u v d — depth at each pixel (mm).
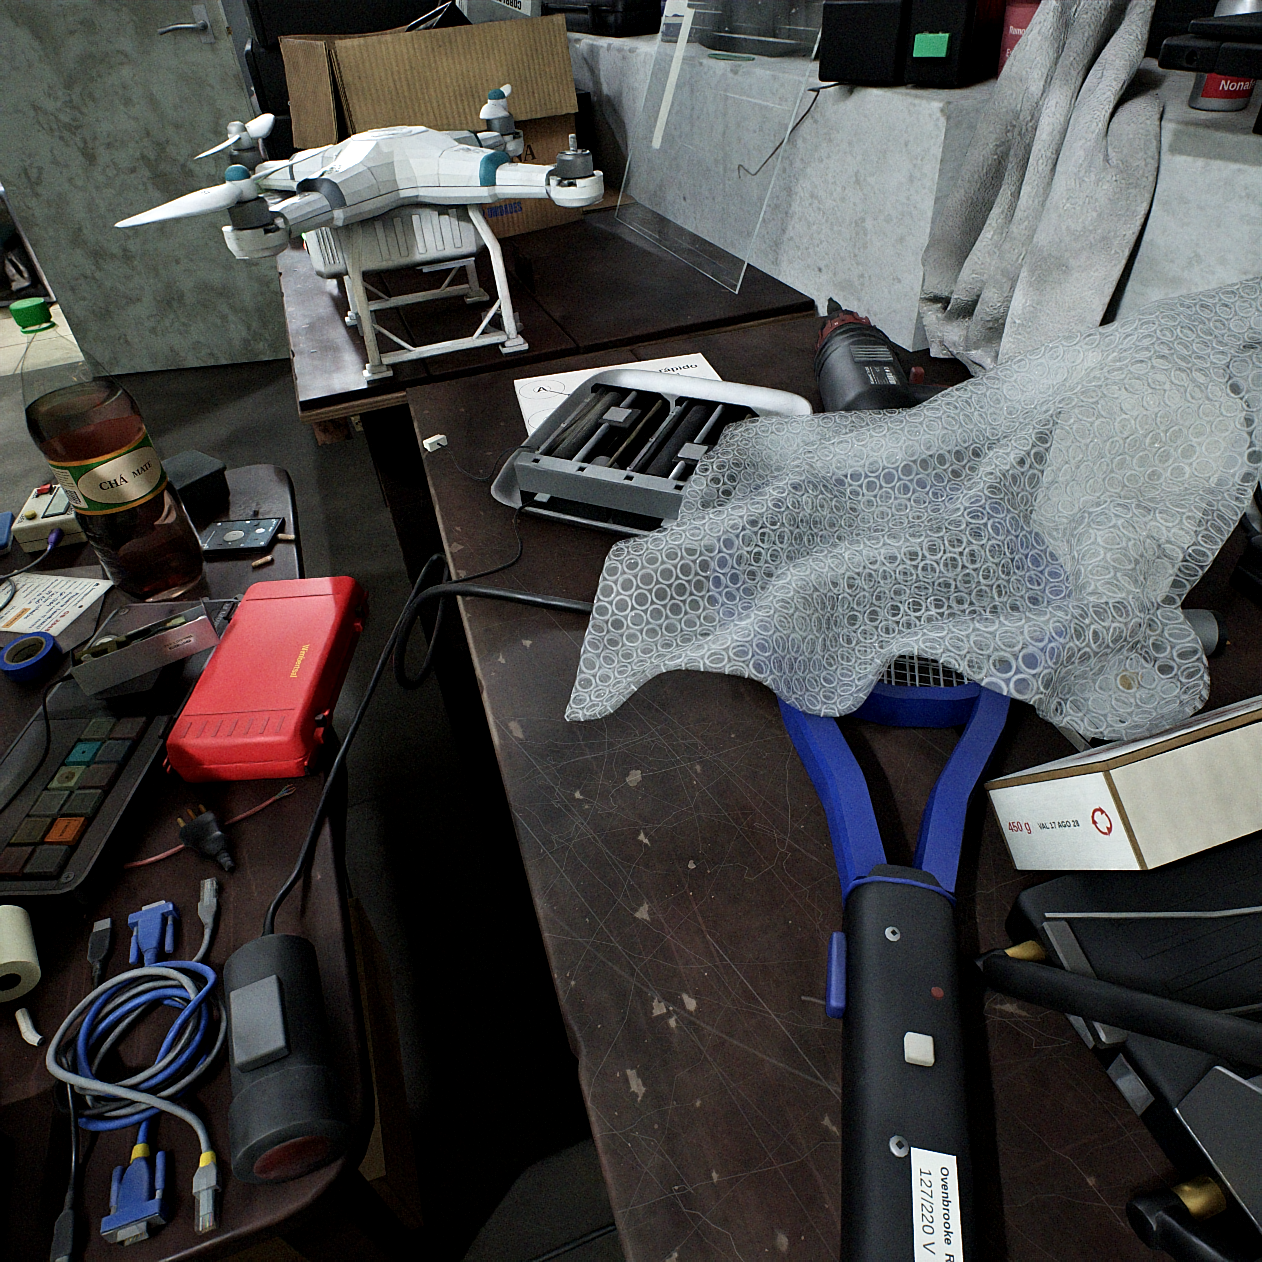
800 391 677
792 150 810
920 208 666
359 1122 518
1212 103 531
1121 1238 233
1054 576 434
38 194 2639
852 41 664
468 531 542
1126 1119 257
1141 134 524
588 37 1255
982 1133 256
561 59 1002
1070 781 282
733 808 359
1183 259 533
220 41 2421
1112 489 403
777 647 387
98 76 2451
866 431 543
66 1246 462
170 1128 519
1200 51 426
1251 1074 240
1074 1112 259
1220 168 495
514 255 934
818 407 653
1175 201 527
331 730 1426
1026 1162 249
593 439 546
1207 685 398
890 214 702
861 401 538
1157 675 369
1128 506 409
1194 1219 215
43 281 3730
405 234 711
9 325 3610
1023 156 591
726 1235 240
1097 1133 254
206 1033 549
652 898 328
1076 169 543
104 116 2518
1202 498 404
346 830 1380
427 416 682
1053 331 589
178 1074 533
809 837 345
